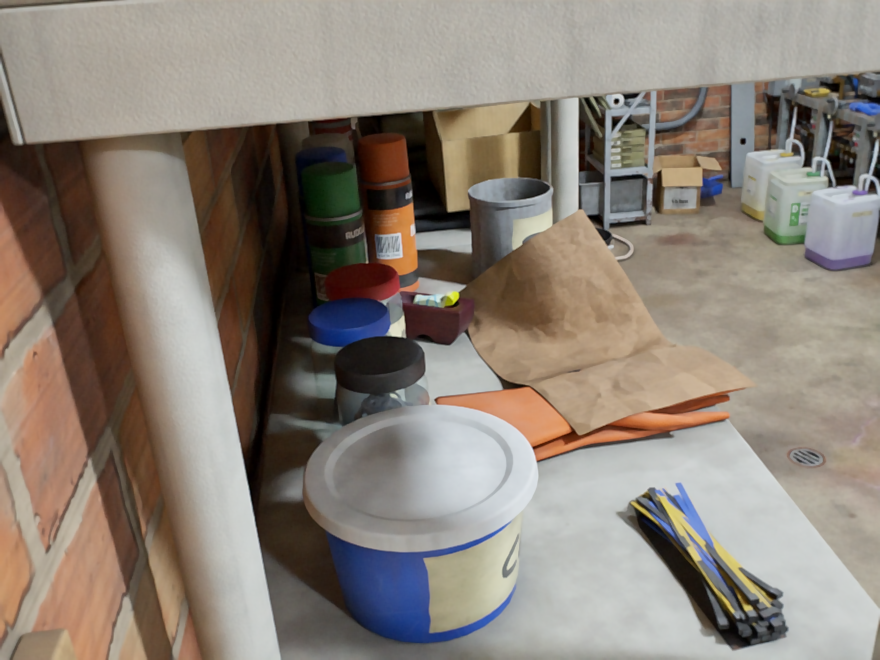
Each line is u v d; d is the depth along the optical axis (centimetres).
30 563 31.1
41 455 33.1
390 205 108.8
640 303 96.6
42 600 31.8
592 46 31.1
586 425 77.9
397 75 30.8
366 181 108.5
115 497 41.3
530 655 57.3
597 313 96.5
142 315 34.9
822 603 59.9
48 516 33.1
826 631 57.6
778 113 606.7
